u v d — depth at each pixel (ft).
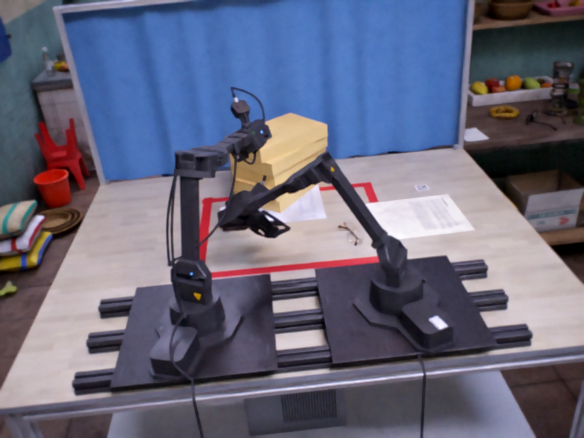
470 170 7.234
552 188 11.159
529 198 9.599
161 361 4.209
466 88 7.405
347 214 6.508
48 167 14.425
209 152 4.464
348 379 4.543
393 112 7.659
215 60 7.170
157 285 5.327
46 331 5.108
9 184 12.572
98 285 5.669
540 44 10.309
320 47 7.194
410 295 4.564
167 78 7.192
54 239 12.629
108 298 5.467
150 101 7.369
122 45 6.988
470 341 4.362
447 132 7.886
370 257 5.719
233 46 7.065
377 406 6.907
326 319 4.717
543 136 8.640
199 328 4.553
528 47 10.316
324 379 4.482
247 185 6.706
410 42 7.171
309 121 6.974
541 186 10.403
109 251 6.215
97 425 7.980
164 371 4.257
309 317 4.787
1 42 11.809
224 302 4.975
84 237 6.524
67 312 5.327
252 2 6.865
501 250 5.647
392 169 7.437
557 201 9.722
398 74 7.384
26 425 4.504
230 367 4.323
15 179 12.913
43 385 4.526
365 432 6.592
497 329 4.482
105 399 4.380
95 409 4.478
